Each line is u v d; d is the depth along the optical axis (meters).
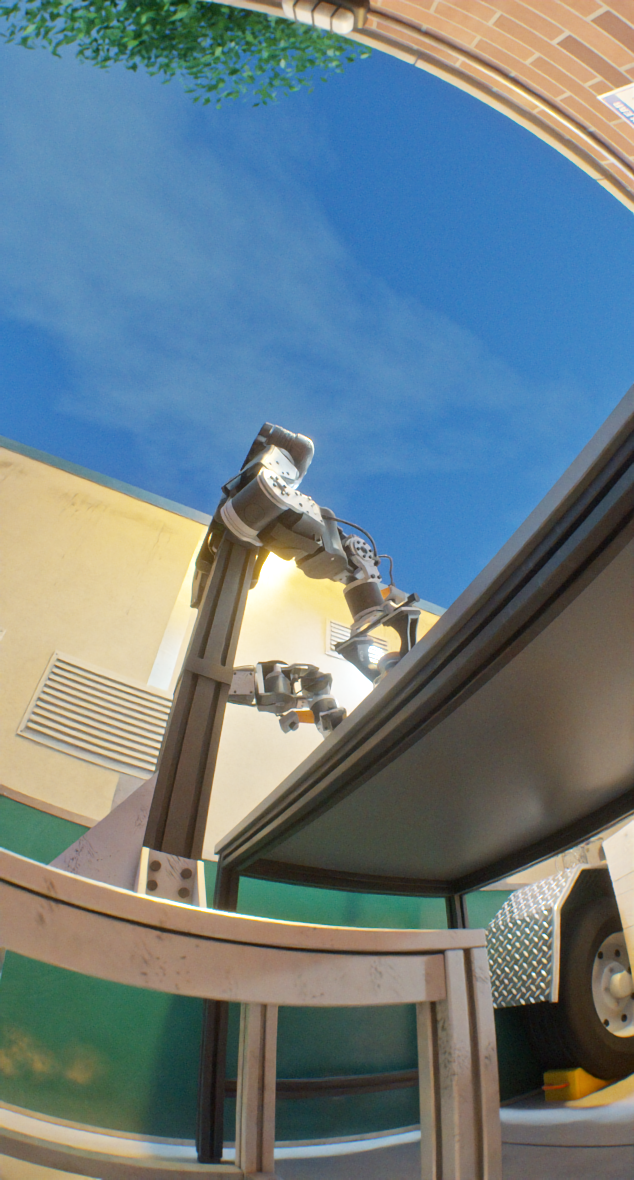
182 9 1.936
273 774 1.319
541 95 0.610
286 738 1.434
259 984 0.199
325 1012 0.846
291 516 0.616
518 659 0.521
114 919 0.192
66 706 1.136
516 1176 0.281
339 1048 0.777
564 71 0.467
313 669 0.945
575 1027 0.760
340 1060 0.750
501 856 1.022
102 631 1.379
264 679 0.961
